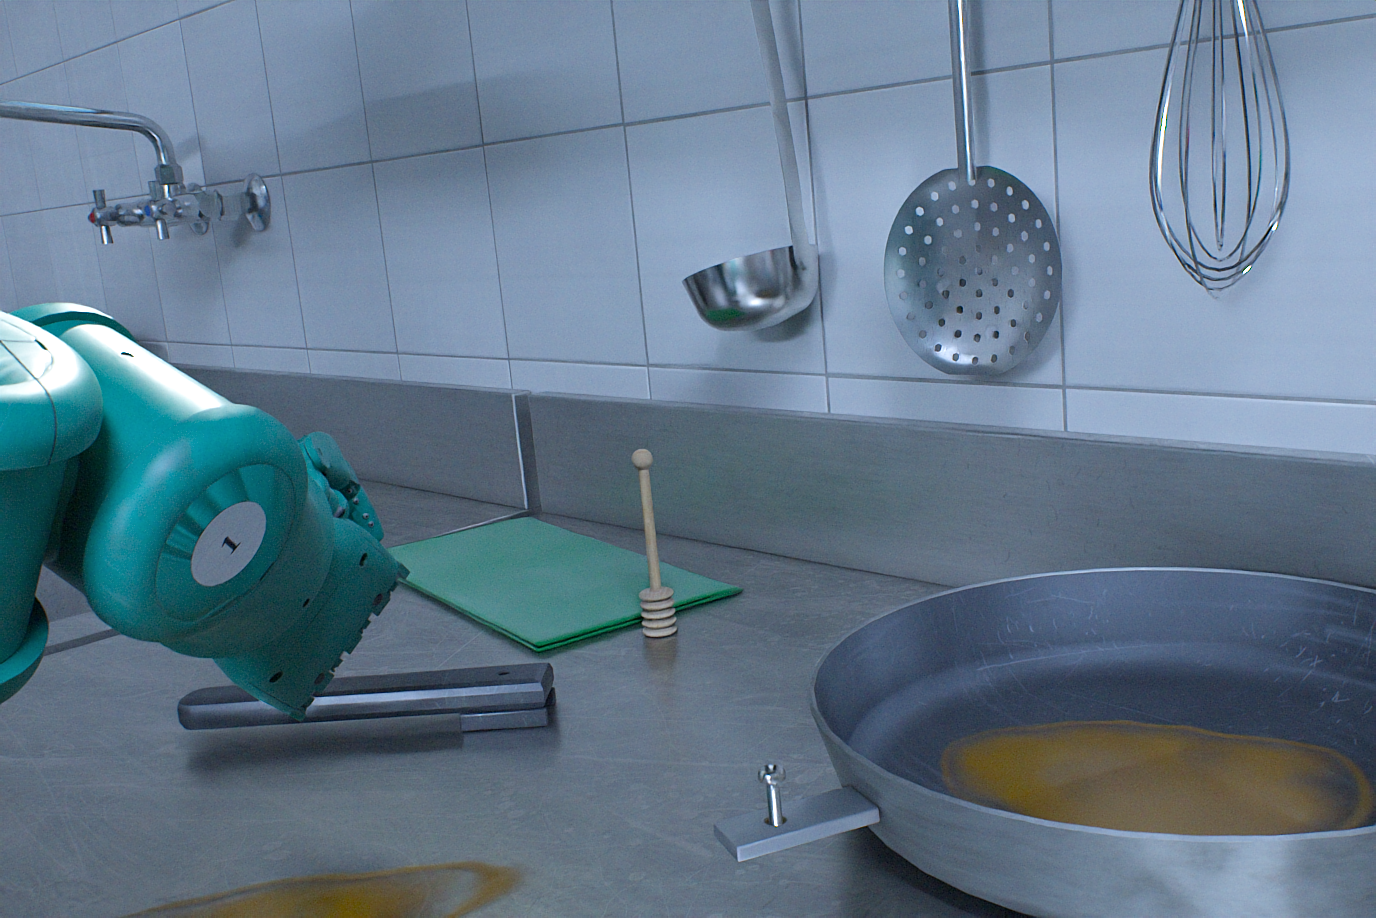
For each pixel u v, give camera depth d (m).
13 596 0.363
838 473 0.884
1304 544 0.669
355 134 1.272
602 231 1.043
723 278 0.834
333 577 0.531
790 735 0.638
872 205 0.850
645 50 0.969
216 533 0.400
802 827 0.475
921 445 0.830
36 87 1.830
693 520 0.997
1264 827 0.502
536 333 1.130
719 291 0.838
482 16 1.096
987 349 0.769
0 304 2.126
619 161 1.012
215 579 0.410
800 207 0.837
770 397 0.949
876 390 0.879
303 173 1.357
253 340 1.513
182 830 0.597
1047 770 0.565
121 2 1.582
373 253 1.292
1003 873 0.445
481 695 0.674
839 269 0.880
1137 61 0.706
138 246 1.690
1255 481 0.681
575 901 0.506
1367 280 0.646
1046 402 0.788
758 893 0.500
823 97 0.862
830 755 0.526
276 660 0.524
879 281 0.858
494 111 1.111
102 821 0.614
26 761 0.693
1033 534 0.784
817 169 0.876
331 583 0.531
